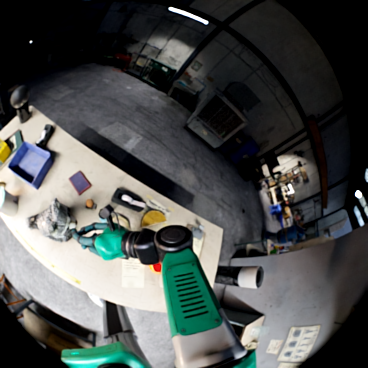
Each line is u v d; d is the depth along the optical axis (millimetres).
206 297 92
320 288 391
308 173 4058
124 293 344
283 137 3504
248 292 1218
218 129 2676
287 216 4718
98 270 336
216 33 1375
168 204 670
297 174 3919
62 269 238
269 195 4702
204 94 3359
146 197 611
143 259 187
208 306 81
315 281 519
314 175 3935
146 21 1103
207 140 2859
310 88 1510
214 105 2238
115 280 355
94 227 234
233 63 2178
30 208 225
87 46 1341
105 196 488
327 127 1970
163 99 2977
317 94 1476
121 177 571
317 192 4542
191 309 79
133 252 187
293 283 772
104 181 509
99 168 514
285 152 3871
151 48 2134
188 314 74
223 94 2108
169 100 3146
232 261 1873
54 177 349
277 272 1082
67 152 422
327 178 3256
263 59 1632
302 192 5087
